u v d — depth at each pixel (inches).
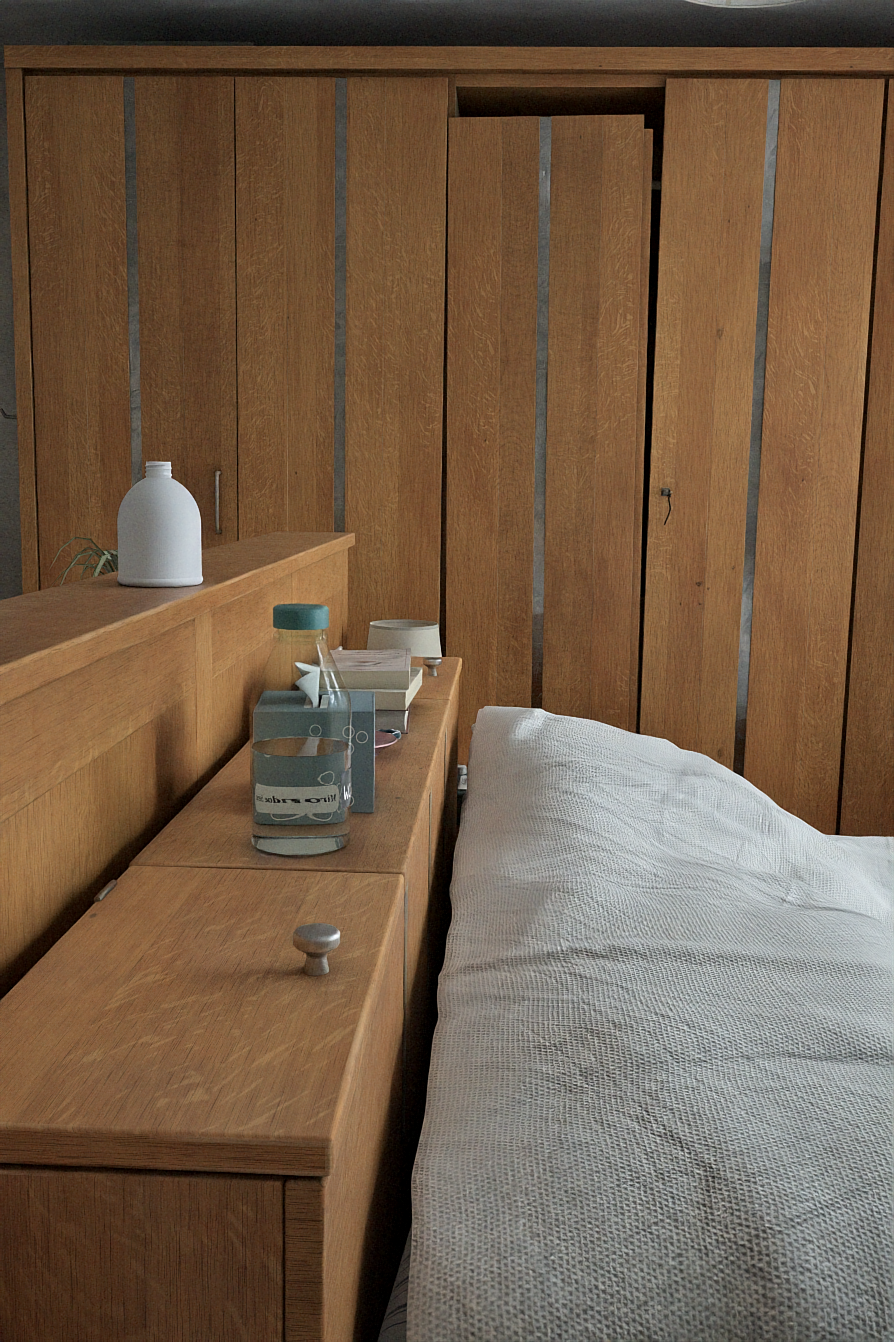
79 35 145.06
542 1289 29.23
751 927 47.56
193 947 33.01
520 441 134.74
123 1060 26.66
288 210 132.51
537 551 136.54
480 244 132.03
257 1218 23.91
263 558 69.11
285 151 131.64
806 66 127.51
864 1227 30.13
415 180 131.46
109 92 131.59
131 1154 23.88
